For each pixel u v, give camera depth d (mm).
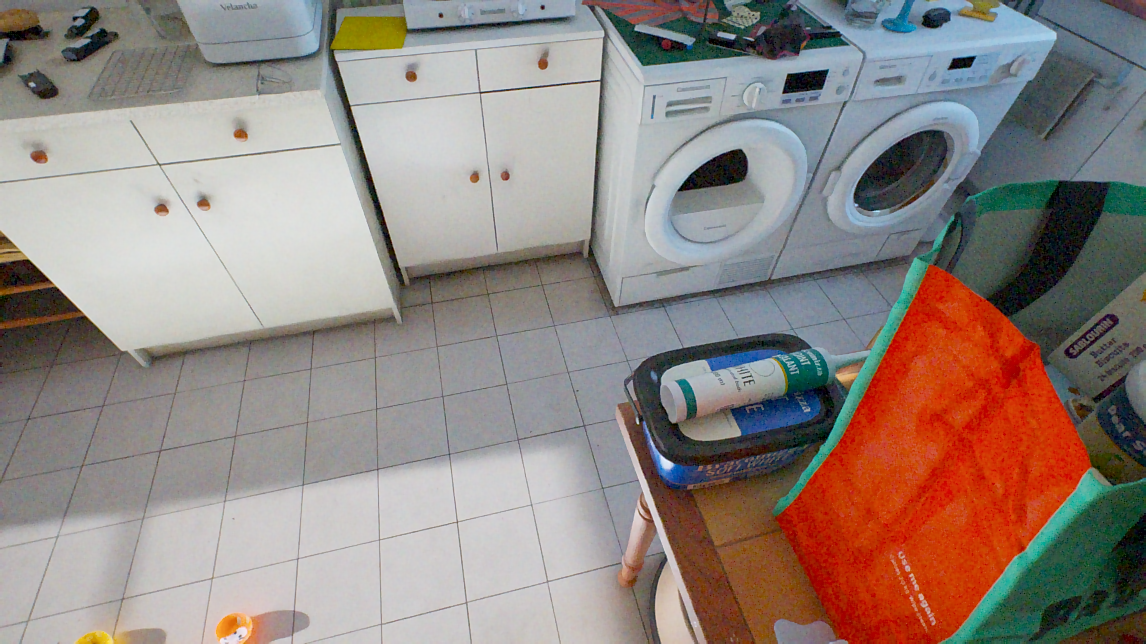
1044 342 672
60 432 1614
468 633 1291
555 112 1620
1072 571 428
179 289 1551
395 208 1736
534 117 1616
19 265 2004
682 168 1484
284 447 1594
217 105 1197
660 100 1355
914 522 515
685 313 1953
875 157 1631
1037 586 411
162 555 1395
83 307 1520
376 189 1669
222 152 1292
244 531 1437
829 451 601
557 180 1804
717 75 1346
